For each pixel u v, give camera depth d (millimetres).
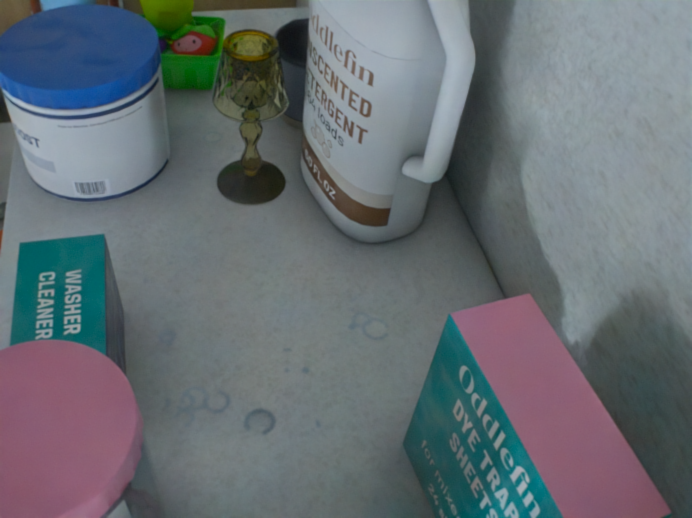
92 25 560
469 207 612
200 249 565
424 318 538
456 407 366
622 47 376
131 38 551
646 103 363
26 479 256
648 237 375
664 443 379
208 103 697
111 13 574
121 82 516
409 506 436
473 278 570
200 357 497
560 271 472
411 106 477
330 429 468
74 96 503
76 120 520
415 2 432
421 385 497
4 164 814
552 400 322
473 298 556
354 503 435
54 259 435
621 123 386
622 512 288
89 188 574
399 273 566
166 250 561
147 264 550
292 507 430
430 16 435
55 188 577
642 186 375
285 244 577
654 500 292
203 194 608
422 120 492
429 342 523
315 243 581
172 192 607
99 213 583
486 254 588
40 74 509
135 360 490
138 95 538
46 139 535
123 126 543
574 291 457
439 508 421
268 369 495
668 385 371
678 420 365
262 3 1260
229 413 469
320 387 489
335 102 512
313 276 557
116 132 543
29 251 437
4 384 282
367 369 502
